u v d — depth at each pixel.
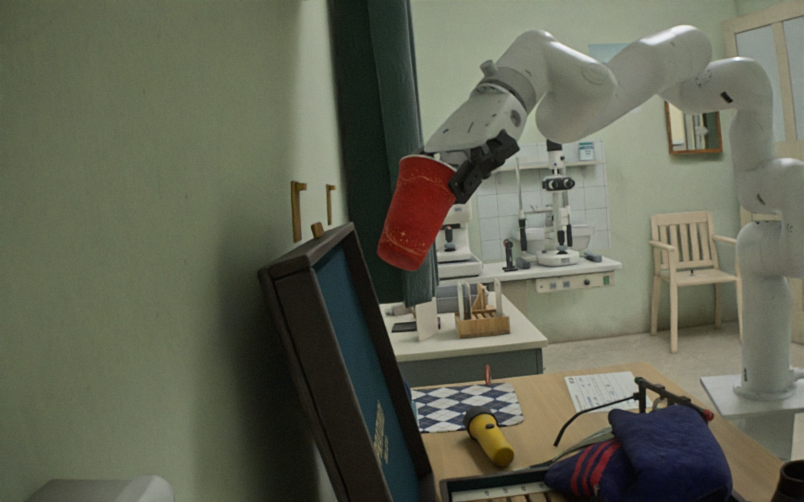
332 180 1.080
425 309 1.815
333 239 0.474
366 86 1.283
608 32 4.224
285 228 0.601
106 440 0.205
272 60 0.594
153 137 0.278
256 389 0.429
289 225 0.624
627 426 0.687
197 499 0.286
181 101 0.320
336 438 0.352
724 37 3.924
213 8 0.389
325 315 0.345
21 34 0.166
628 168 4.327
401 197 0.704
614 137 4.303
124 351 0.230
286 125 0.652
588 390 1.107
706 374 3.378
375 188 1.307
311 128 0.855
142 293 0.253
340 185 1.224
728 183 4.352
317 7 1.047
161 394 0.261
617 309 4.429
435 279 1.447
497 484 0.718
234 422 0.367
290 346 0.347
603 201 4.340
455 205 2.826
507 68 0.793
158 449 0.250
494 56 4.229
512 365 1.681
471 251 4.365
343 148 1.372
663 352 3.918
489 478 0.717
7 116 0.159
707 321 4.456
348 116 1.303
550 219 3.032
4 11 0.156
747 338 1.076
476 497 0.698
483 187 4.313
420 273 1.282
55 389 0.176
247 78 0.481
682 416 0.709
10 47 0.160
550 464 0.806
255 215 0.478
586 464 0.672
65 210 0.193
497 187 4.315
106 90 0.228
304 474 0.567
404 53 1.251
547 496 0.693
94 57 0.217
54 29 0.186
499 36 4.215
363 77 1.283
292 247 0.630
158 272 0.273
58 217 0.188
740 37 3.798
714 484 0.580
